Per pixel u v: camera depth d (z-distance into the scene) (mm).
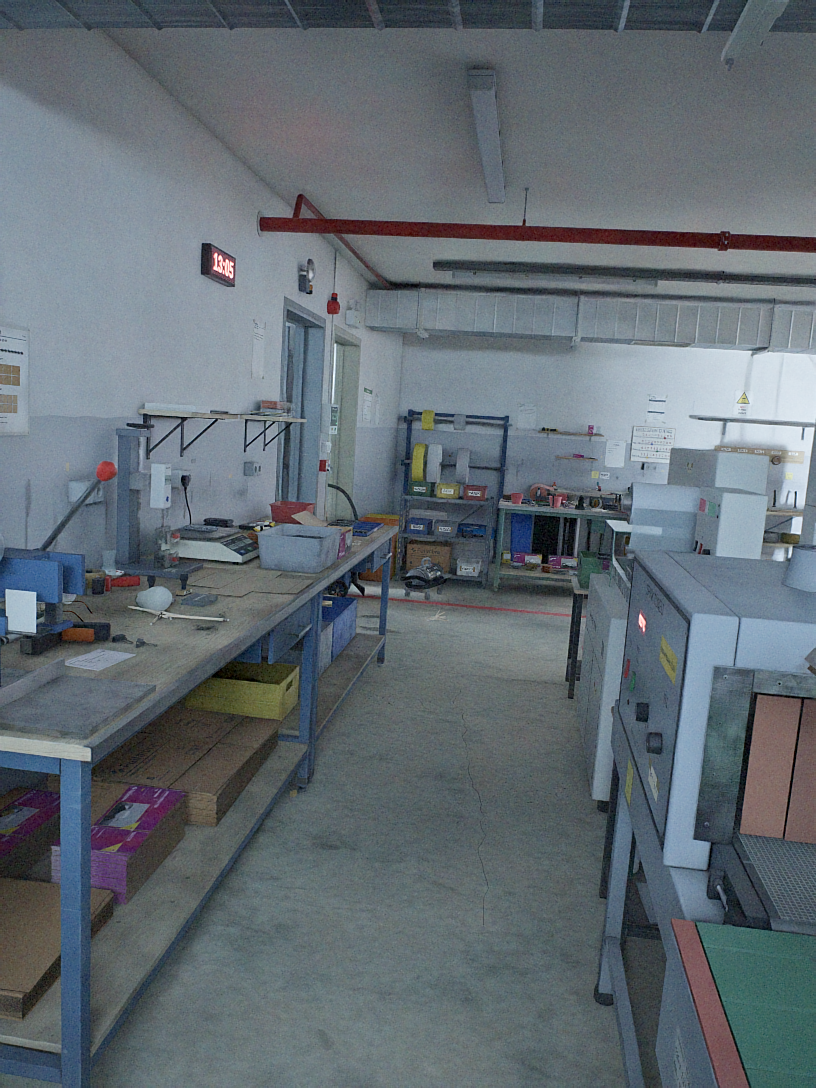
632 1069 1704
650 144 3564
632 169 3914
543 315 7321
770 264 5735
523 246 5708
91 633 2124
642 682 1656
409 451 9864
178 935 2076
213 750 2898
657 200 4394
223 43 2851
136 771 2689
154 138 3244
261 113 3499
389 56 2874
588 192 4336
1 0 1797
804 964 991
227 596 2793
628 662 1847
